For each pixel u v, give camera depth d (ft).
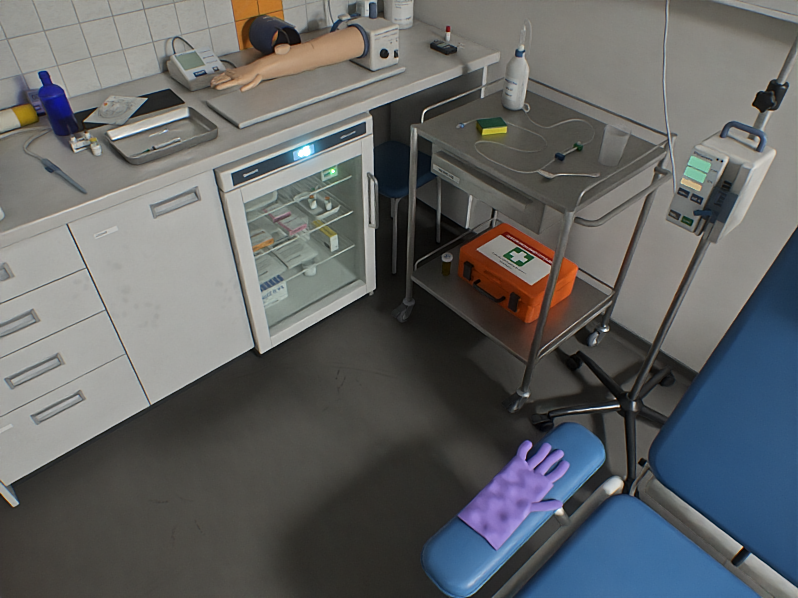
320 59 5.971
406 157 8.189
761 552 3.922
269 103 5.831
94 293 5.251
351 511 5.929
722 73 5.310
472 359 7.411
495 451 6.453
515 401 6.608
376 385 7.092
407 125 8.924
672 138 5.600
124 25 5.994
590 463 3.715
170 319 5.986
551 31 6.427
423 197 9.442
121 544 5.656
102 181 4.890
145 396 6.314
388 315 7.958
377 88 6.269
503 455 6.419
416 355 7.447
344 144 6.226
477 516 3.416
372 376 7.191
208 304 6.222
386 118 9.207
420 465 6.316
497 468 6.303
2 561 5.525
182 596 5.321
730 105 5.381
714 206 4.287
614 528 4.083
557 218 5.514
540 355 6.432
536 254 7.027
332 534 5.755
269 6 6.923
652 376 7.251
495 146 5.732
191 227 5.569
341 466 6.295
